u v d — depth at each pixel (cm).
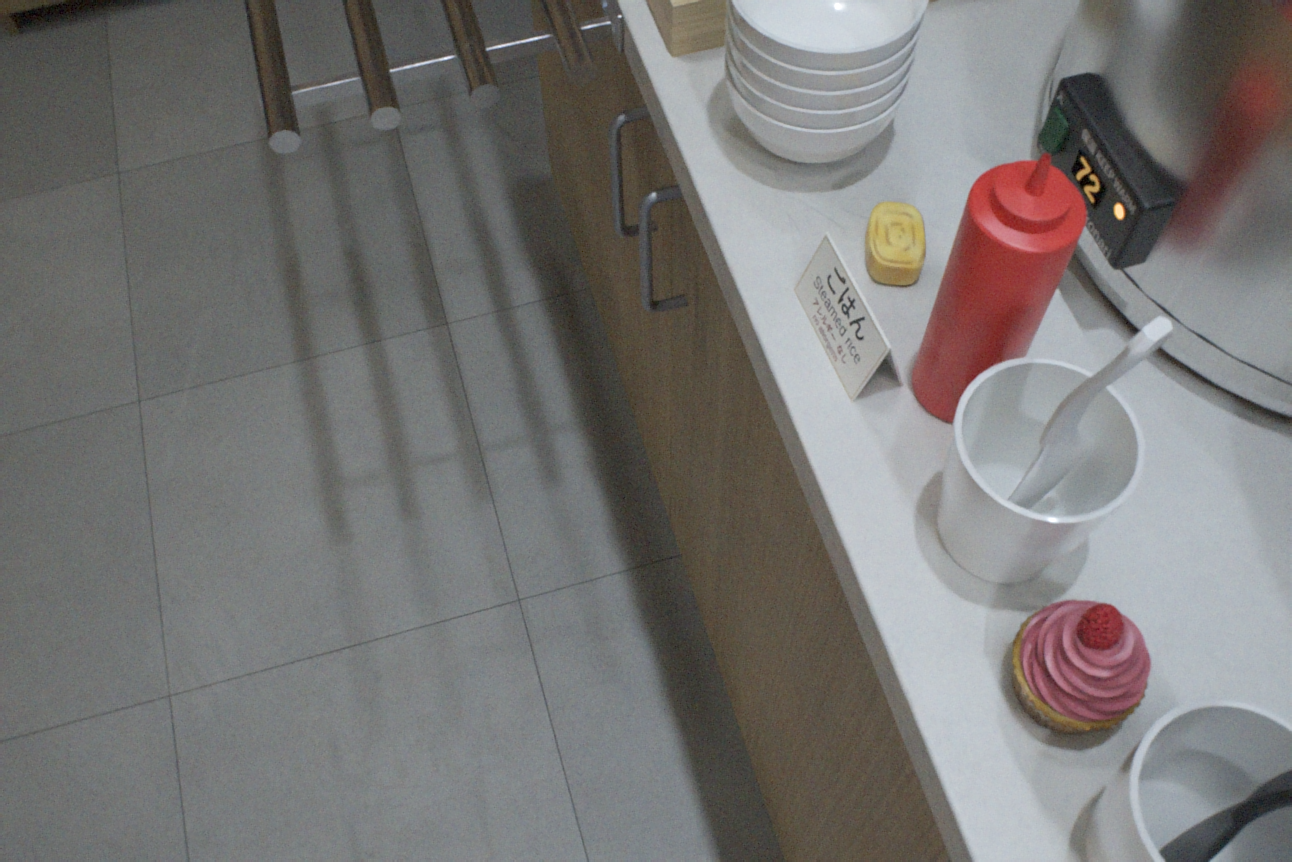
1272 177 56.2
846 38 73.9
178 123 198.7
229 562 159.2
